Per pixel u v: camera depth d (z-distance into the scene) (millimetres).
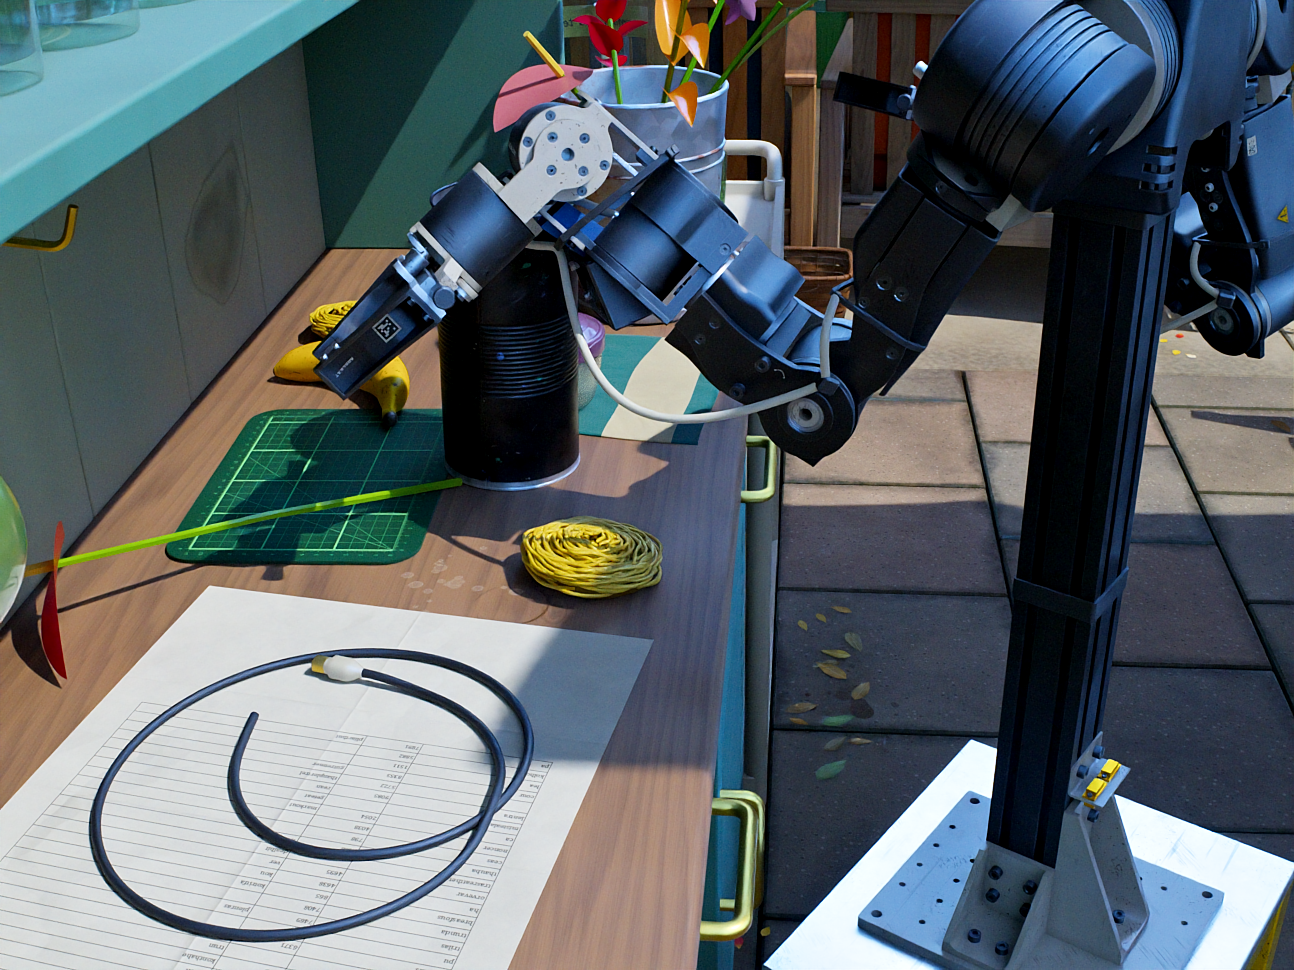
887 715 2279
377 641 910
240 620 934
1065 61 753
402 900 705
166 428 1177
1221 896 1232
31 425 961
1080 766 1134
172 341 1183
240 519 980
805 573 2651
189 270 1211
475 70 1464
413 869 732
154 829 760
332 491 1079
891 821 2065
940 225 822
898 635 2470
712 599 946
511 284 1006
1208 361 3440
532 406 1052
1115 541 1054
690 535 1018
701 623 922
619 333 1340
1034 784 1150
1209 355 3471
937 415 3209
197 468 1123
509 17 1436
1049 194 795
